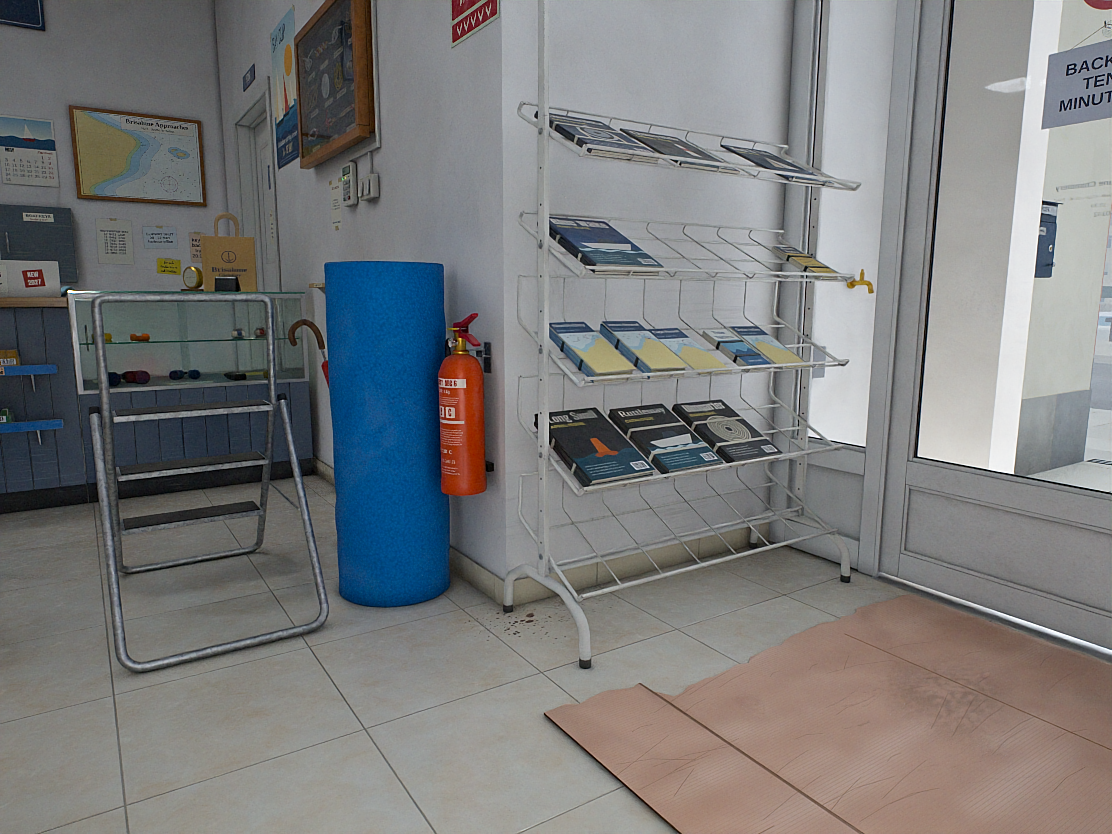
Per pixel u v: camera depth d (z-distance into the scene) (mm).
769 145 2553
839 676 1797
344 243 3214
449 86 2241
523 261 2087
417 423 2156
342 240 3234
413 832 1279
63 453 3210
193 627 2074
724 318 2547
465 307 2277
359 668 1845
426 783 1408
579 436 1986
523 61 2004
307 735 1563
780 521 2768
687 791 1372
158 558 2622
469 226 2208
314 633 2038
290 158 3825
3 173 4685
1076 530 1958
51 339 3131
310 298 3747
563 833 1277
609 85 2164
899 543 2378
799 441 2518
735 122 2453
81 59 4828
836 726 1587
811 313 2433
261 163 4857
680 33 2279
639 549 2164
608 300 2267
